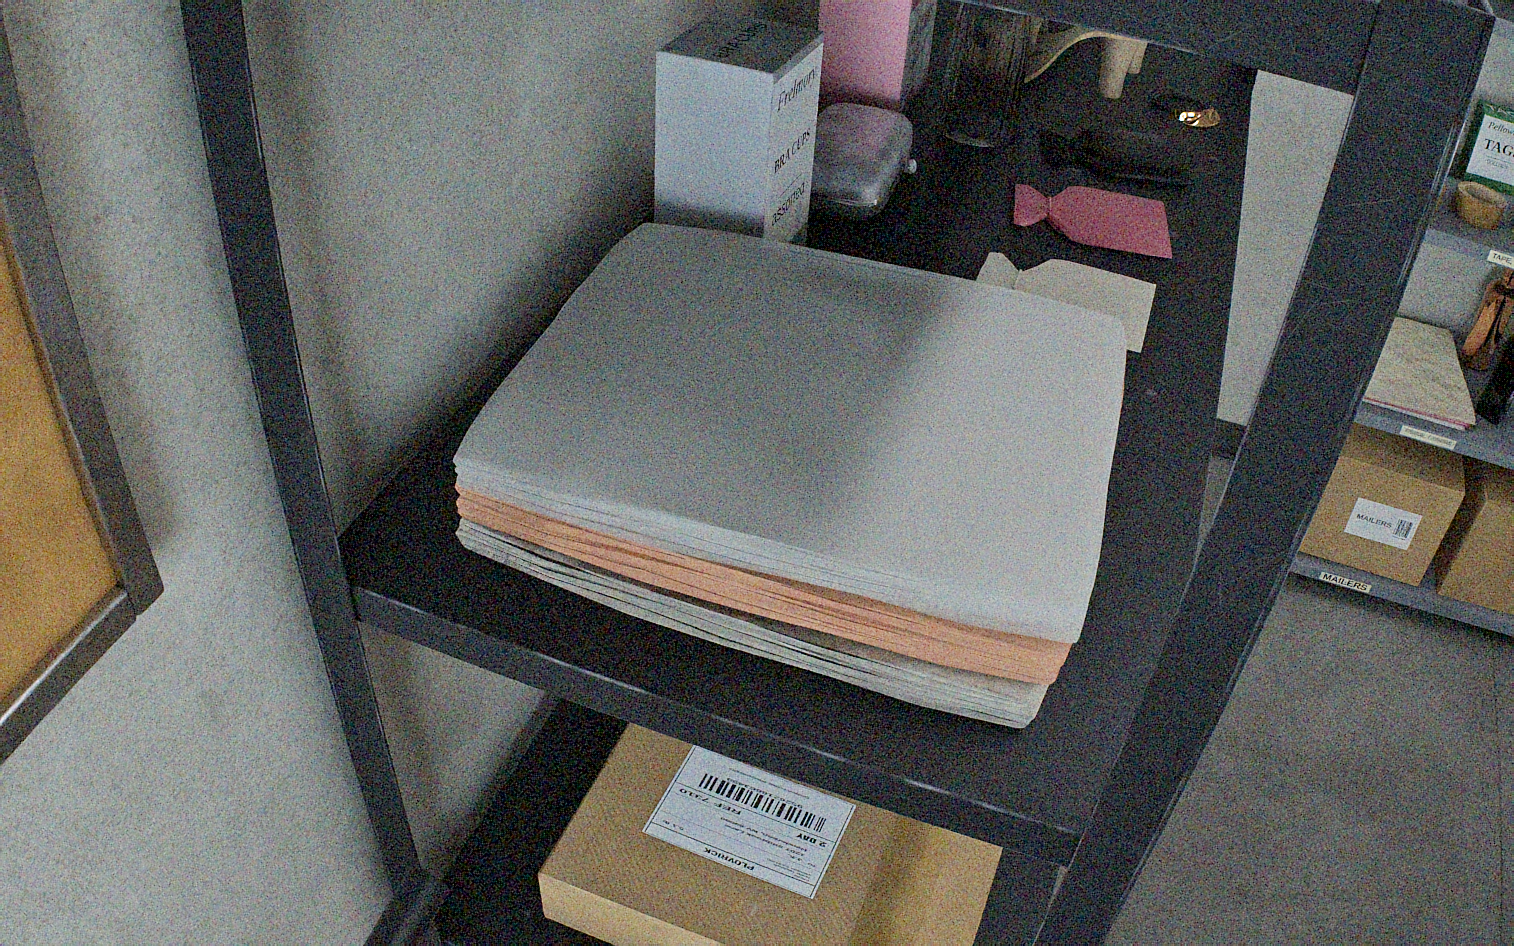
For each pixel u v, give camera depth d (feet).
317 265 2.238
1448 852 7.067
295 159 2.084
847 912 3.124
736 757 2.197
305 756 2.649
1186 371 3.039
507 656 2.275
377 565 2.383
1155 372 3.027
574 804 3.606
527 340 2.990
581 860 3.204
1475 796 7.407
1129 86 4.481
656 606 2.298
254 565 2.299
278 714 2.505
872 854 3.265
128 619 1.866
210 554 2.158
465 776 3.527
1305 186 8.515
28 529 1.638
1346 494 8.307
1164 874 6.983
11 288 1.496
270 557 2.344
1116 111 4.281
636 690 2.189
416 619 2.319
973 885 3.198
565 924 3.280
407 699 3.058
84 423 1.668
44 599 1.702
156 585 1.916
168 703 2.136
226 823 2.403
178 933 2.308
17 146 1.406
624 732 3.544
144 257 1.798
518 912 3.314
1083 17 1.228
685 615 2.285
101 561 1.809
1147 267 3.428
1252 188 8.689
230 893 2.471
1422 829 7.213
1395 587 8.475
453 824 3.531
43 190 1.560
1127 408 2.904
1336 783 7.509
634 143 3.440
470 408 2.776
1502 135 7.185
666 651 2.259
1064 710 2.192
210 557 2.160
